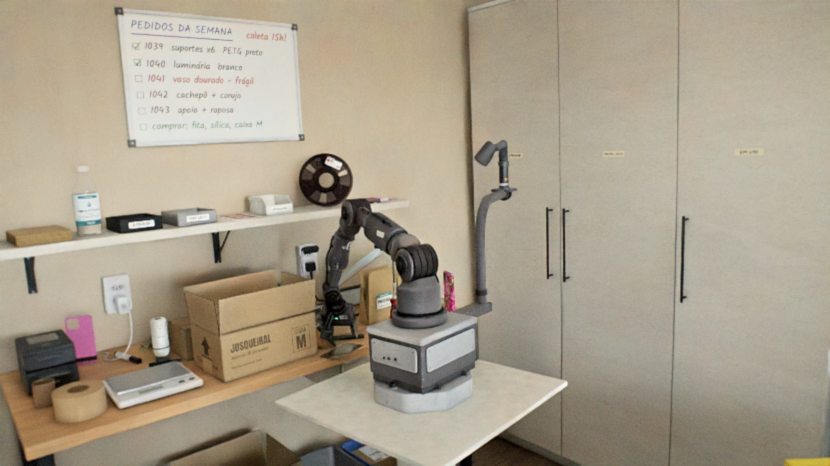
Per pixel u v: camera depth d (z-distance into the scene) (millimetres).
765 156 1832
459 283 2908
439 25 2687
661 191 2113
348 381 1494
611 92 2213
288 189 2265
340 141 2398
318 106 2319
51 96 1727
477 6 2663
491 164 2723
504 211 2699
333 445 2499
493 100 2664
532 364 2687
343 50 2370
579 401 2510
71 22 1743
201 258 2067
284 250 2275
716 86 1918
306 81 2275
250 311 1596
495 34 2605
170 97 1944
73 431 1314
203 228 1821
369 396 1398
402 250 1343
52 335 1666
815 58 1690
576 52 2305
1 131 1653
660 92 2067
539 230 2560
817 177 1728
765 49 1790
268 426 2292
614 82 2198
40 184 1729
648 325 2219
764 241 1866
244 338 1597
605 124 2250
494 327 2842
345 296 2244
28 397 1514
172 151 1972
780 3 1740
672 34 2006
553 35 2376
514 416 1262
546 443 2681
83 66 1776
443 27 2703
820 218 1735
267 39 2148
